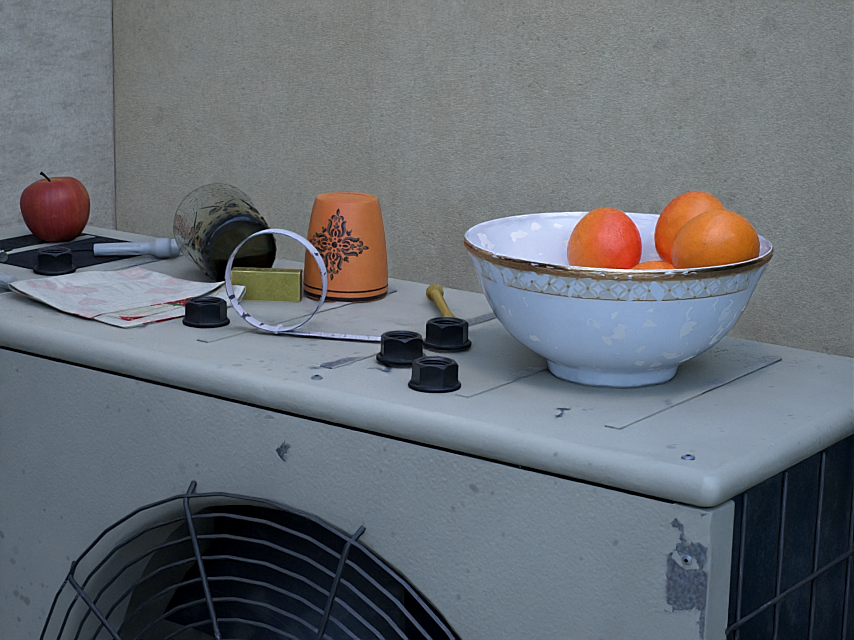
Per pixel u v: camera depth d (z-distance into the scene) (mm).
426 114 2207
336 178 2299
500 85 2141
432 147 2210
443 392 1426
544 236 1565
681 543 1271
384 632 1661
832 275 1950
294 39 2300
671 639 1289
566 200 2118
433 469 1381
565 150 2107
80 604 1639
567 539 1324
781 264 1981
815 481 1392
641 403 1410
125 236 1978
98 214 2504
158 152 2460
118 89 2482
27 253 1881
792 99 1942
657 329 1388
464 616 1388
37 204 1902
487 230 1526
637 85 2041
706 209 1492
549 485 1325
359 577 1658
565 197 2118
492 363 1512
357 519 1431
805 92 1932
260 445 1475
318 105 2296
